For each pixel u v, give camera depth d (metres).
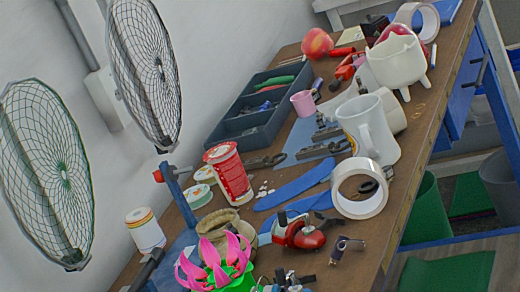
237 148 2.229
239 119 2.336
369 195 1.826
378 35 2.234
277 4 2.885
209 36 2.496
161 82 2.058
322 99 2.329
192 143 2.320
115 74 1.952
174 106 2.105
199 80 2.408
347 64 2.432
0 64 1.803
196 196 2.070
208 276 1.662
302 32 2.998
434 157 3.257
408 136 1.978
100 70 2.018
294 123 2.267
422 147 1.914
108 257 1.959
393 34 2.166
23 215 1.773
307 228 1.713
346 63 2.429
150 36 2.258
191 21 2.433
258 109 2.426
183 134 2.294
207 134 2.388
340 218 1.760
